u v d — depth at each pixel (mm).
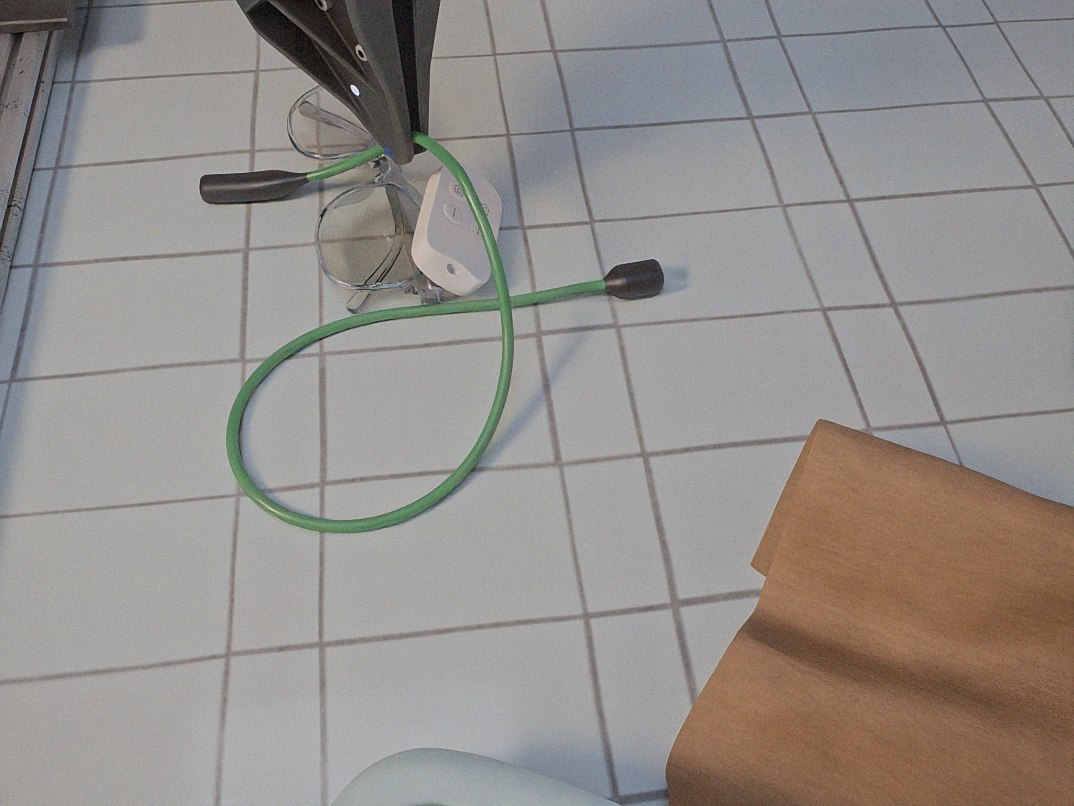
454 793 239
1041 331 378
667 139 435
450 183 380
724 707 282
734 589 315
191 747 284
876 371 365
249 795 277
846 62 468
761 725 280
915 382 363
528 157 426
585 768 283
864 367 366
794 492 327
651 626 308
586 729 289
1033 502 277
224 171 418
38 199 406
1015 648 288
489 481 336
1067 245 403
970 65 468
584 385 359
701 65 464
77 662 298
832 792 278
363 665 299
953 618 291
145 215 402
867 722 274
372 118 356
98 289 380
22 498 328
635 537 325
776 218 409
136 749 284
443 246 361
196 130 432
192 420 347
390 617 308
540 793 241
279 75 454
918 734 271
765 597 312
